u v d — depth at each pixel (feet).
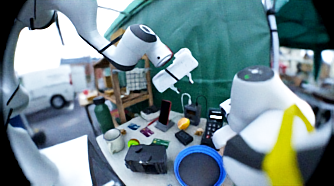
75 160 0.637
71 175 0.414
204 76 2.046
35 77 3.770
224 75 1.782
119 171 0.677
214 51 1.756
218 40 1.660
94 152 1.208
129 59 0.818
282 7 1.552
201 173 0.657
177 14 2.041
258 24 1.070
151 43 0.807
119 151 0.976
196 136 1.279
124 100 1.923
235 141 0.279
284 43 4.130
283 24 2.866
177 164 0.796
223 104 0.818
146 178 0.643
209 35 1.768
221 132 0.746
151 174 0.695
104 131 1.098
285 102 0.200
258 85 0.292
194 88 2.258
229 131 0.710
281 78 10.929
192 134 1.338
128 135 1.341
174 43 2.277
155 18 2.445
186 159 0.873
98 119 1.046
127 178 0.612
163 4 2.167
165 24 2.329
